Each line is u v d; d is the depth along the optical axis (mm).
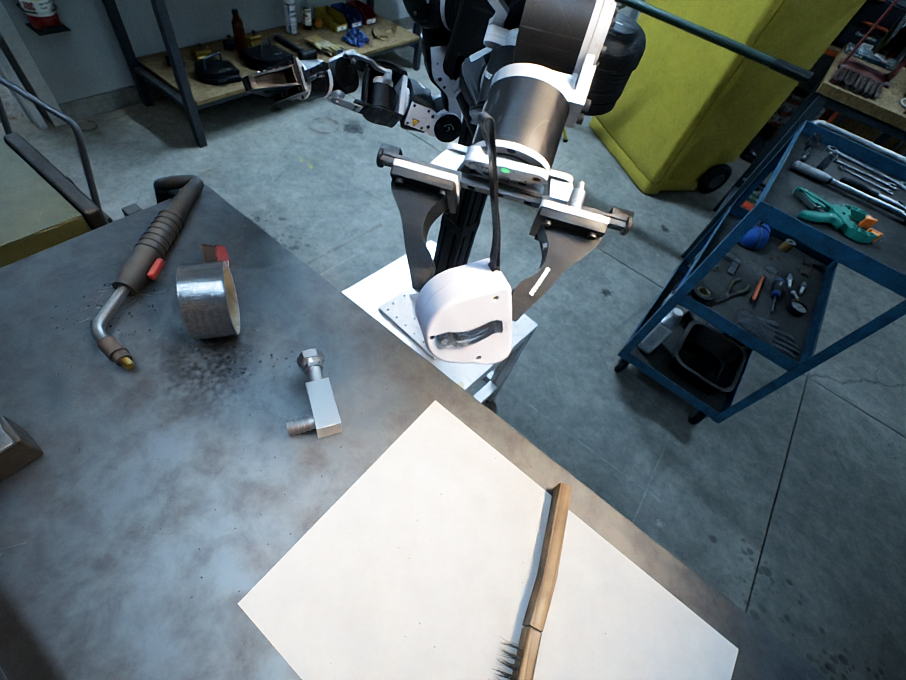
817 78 3027
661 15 1723
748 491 1564
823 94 1603
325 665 380
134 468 448
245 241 657
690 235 2454
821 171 1271
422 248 278
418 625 409
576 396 1681
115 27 2008
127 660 362
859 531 1544
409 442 513
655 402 1727
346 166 2296
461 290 254
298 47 2452
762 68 2097
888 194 1319
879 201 1229
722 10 2031
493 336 278
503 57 339
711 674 425
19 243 686
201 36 2359
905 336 2242
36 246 707
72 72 2027
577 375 1741
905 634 1361
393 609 413
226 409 500
